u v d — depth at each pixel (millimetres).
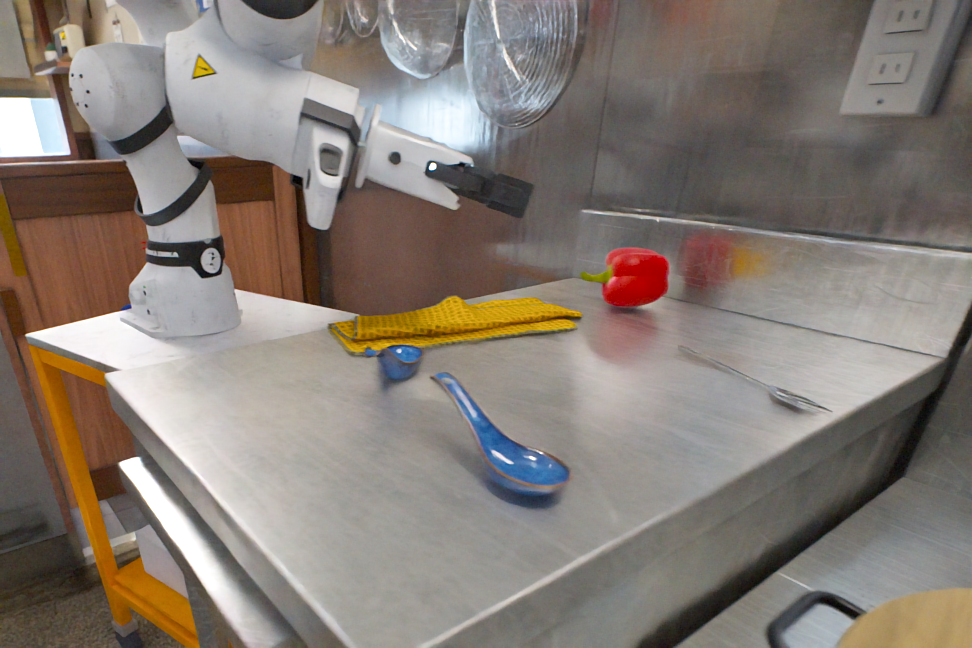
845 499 650
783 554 599
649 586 436
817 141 710
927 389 648
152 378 621
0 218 1266
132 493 559
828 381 594
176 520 496
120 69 790
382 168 580
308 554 366
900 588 545
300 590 340
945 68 601
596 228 931
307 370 636
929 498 672
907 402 623
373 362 655
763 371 620
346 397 573
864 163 681
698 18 771
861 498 688
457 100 1128
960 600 377
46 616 1489
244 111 553
